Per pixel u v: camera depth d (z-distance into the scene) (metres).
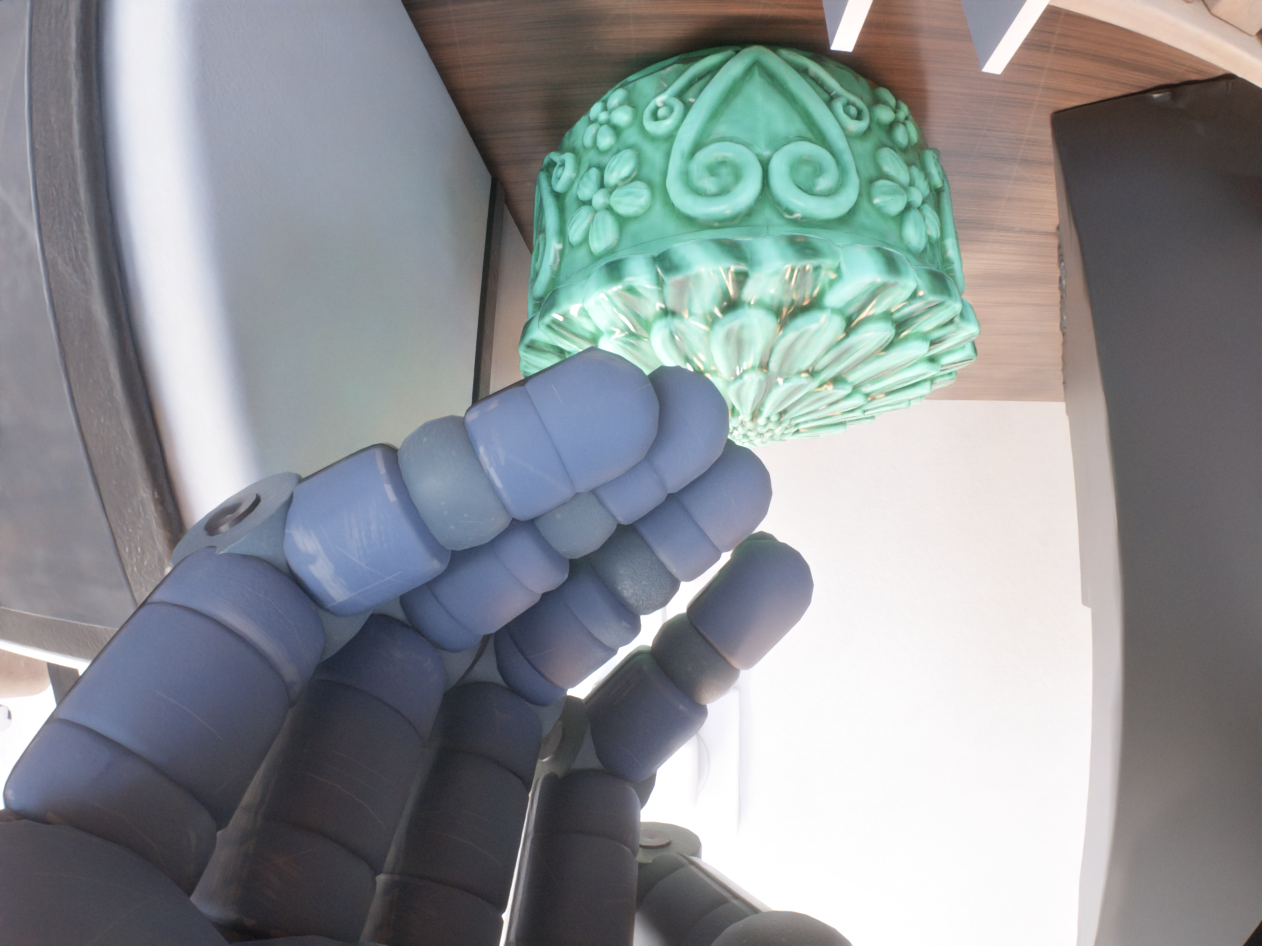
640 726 0.084
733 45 0.115
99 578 0.068
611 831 0.078
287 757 0.050
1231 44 0.065
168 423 0.066
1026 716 0.325
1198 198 0.103
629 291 0.105
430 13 0.108
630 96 0.117
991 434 0.359
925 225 0.109
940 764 0.324
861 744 0.330
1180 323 0.104
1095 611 0.171
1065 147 0.121
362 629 0.063
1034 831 0.311
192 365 0.063
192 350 0.062
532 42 0.117
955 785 0.321
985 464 0.355
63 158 0.051
